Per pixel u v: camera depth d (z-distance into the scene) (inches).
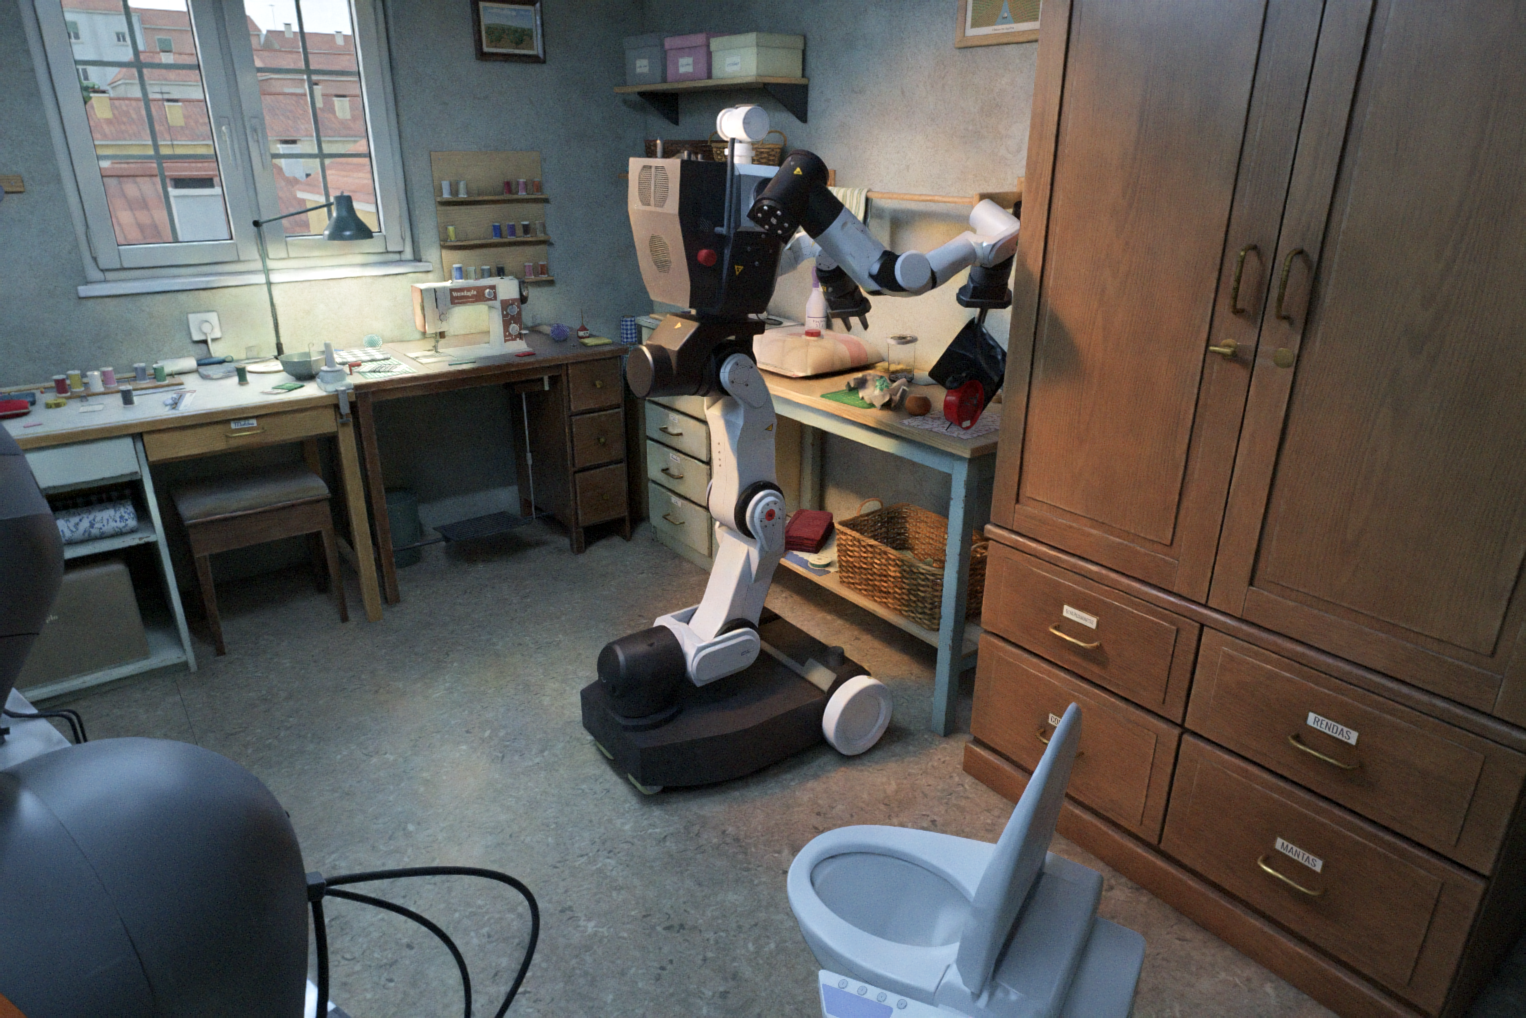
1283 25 55.33
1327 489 59.04
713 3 128.03
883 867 61.54
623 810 85.95
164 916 18.31
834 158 115.92
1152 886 76.25
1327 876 64.27
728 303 77.79
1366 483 57.17
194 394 106.16
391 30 123.16
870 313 116.75
